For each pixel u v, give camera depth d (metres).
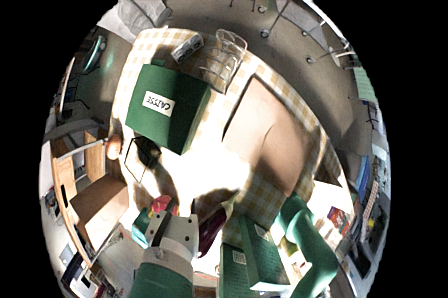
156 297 0.069
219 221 0.315
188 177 0.339
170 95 0.195
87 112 0.767
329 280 0.112
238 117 0.261
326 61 0.465
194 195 0.358
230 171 0.329
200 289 1.844
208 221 0.317
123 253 1.799
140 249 1.619
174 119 0.213
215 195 0.356
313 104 0.778
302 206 0.290
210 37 0.192
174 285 0.088
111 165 0.329
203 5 0.430
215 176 0.336
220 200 0.361
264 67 0.219
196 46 0.203
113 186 0.308
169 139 0.228
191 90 0.193
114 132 0.285
